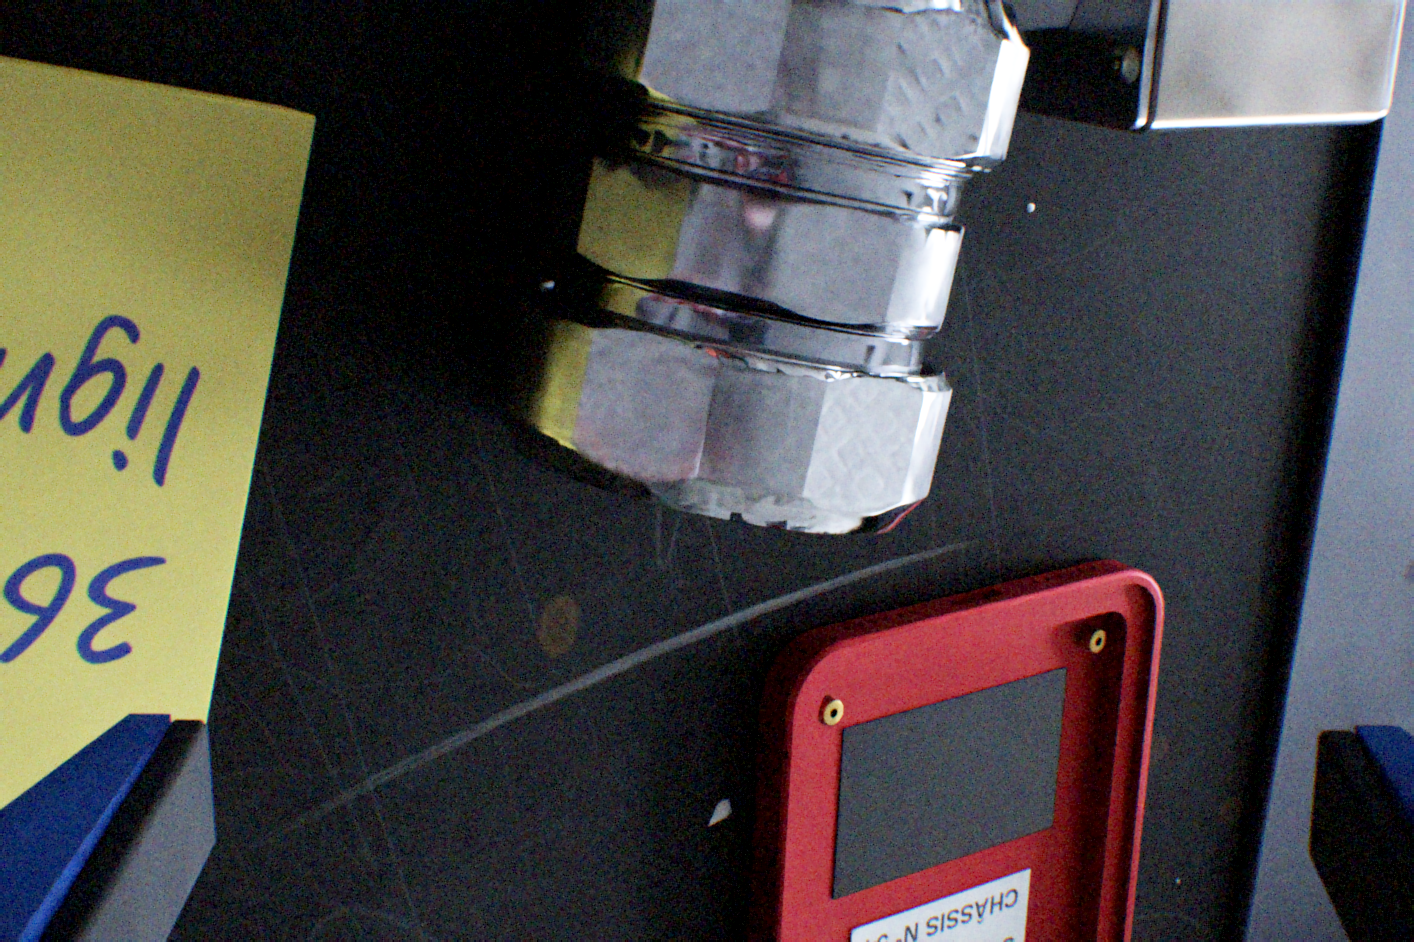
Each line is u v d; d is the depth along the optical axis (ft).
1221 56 0.972
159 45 0.788
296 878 0.909
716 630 1.011
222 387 0.806
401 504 0.895
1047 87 0.991
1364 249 1.208
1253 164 1.152
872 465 0.821
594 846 0.999
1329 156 1.187
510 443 0.919
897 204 0.809
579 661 0.968
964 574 1.099
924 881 1.130
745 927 1.068
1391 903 0.363
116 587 0.800
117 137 0.759
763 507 0.804
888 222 0.802
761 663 1.032
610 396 0.805
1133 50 0.950
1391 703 1.330
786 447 0.797
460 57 0.861
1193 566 1.203
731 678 1.024
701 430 0.794
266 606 0.869
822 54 0.774
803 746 1.037
